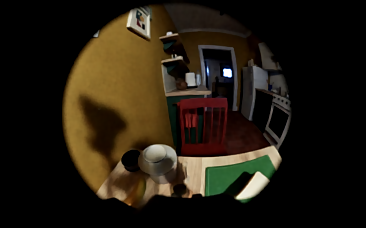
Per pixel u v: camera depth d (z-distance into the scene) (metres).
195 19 1.052
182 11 0.750
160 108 0.748
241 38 1.268
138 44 0.360
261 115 1.129
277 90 0.746
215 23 1.076
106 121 0.239
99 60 0.164
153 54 0.564
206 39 1.686
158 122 0.703
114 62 0.241
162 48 0.729
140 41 0.369
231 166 0.194
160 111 0.747
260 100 1.140
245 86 1.639
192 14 0.847
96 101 0.193
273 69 0.624
